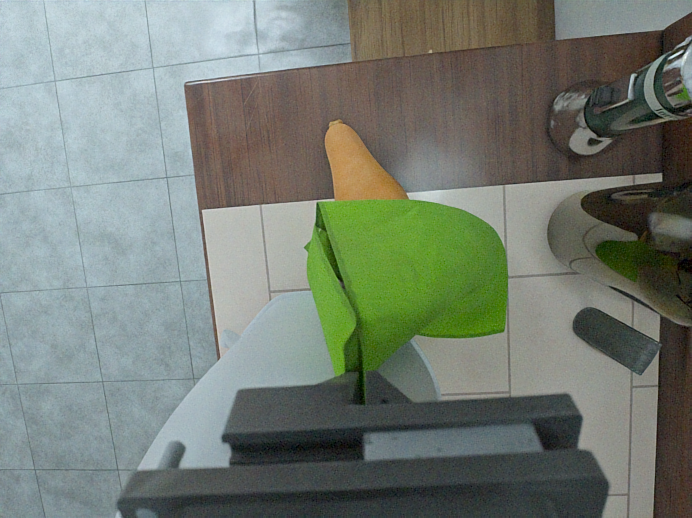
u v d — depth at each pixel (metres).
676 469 0.411
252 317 0.464
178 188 1.278
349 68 0.422
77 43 1.245
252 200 0.450
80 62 1.252
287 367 0.212
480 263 0.330
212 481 0.098
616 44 0.396
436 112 0.420
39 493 1.481
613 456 0.449
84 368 1.393
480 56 0.409
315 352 0.231
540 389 0.446
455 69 0.413
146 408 1.392
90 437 1.428
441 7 0.681
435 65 0.414
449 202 0.428
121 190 1.295
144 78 1.241
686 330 0.387
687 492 0.404
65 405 1.419
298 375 0.209
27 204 1.331
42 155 1.304
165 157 1.268
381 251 0.272
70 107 1.274
